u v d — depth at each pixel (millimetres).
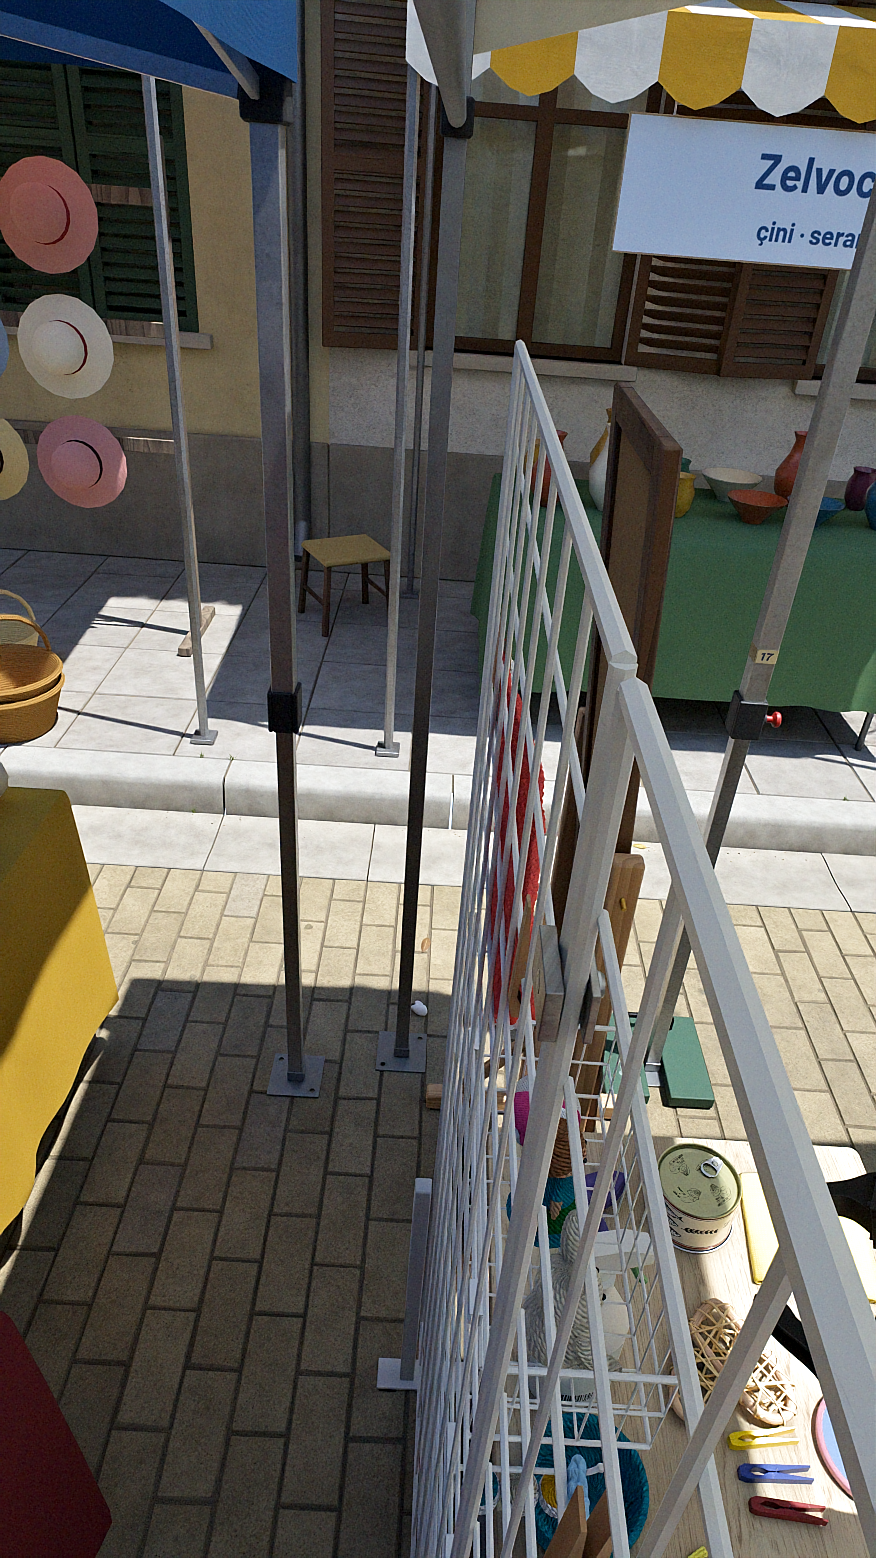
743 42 2171
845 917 2849
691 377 4186
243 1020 2345
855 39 2165
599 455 3181
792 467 3376
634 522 1188
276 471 1428
